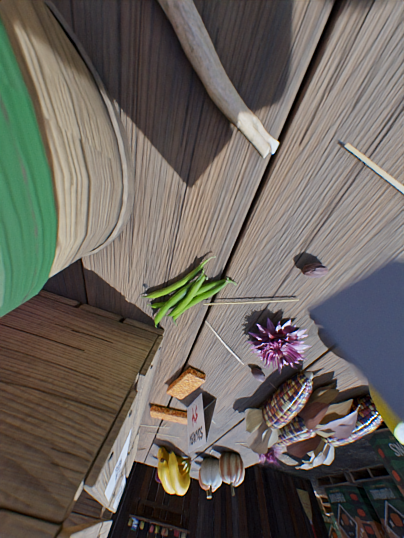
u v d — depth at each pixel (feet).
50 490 0.302
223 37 0.295
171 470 1.530
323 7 0.265
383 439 5.536
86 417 0.404
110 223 0.386
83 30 0.315
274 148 0.361
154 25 0.299
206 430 0.891
